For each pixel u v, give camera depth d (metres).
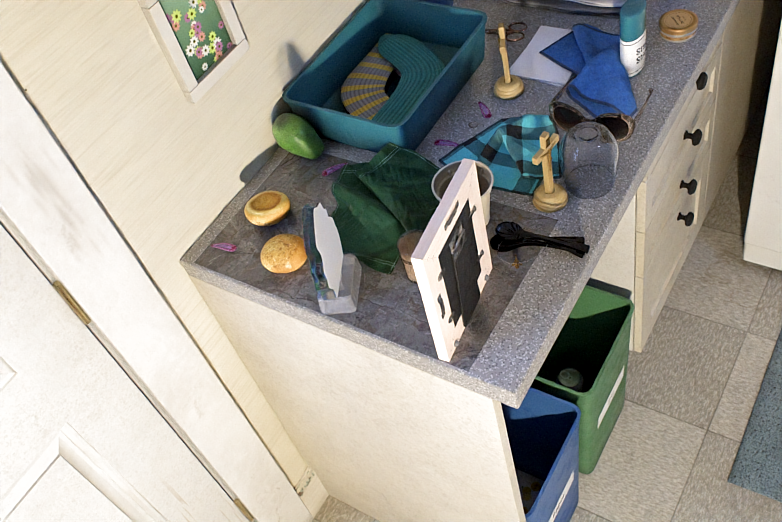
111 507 1.424
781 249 2.099
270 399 1.706
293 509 1.922
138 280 1.296
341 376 1.387
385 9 1.624
